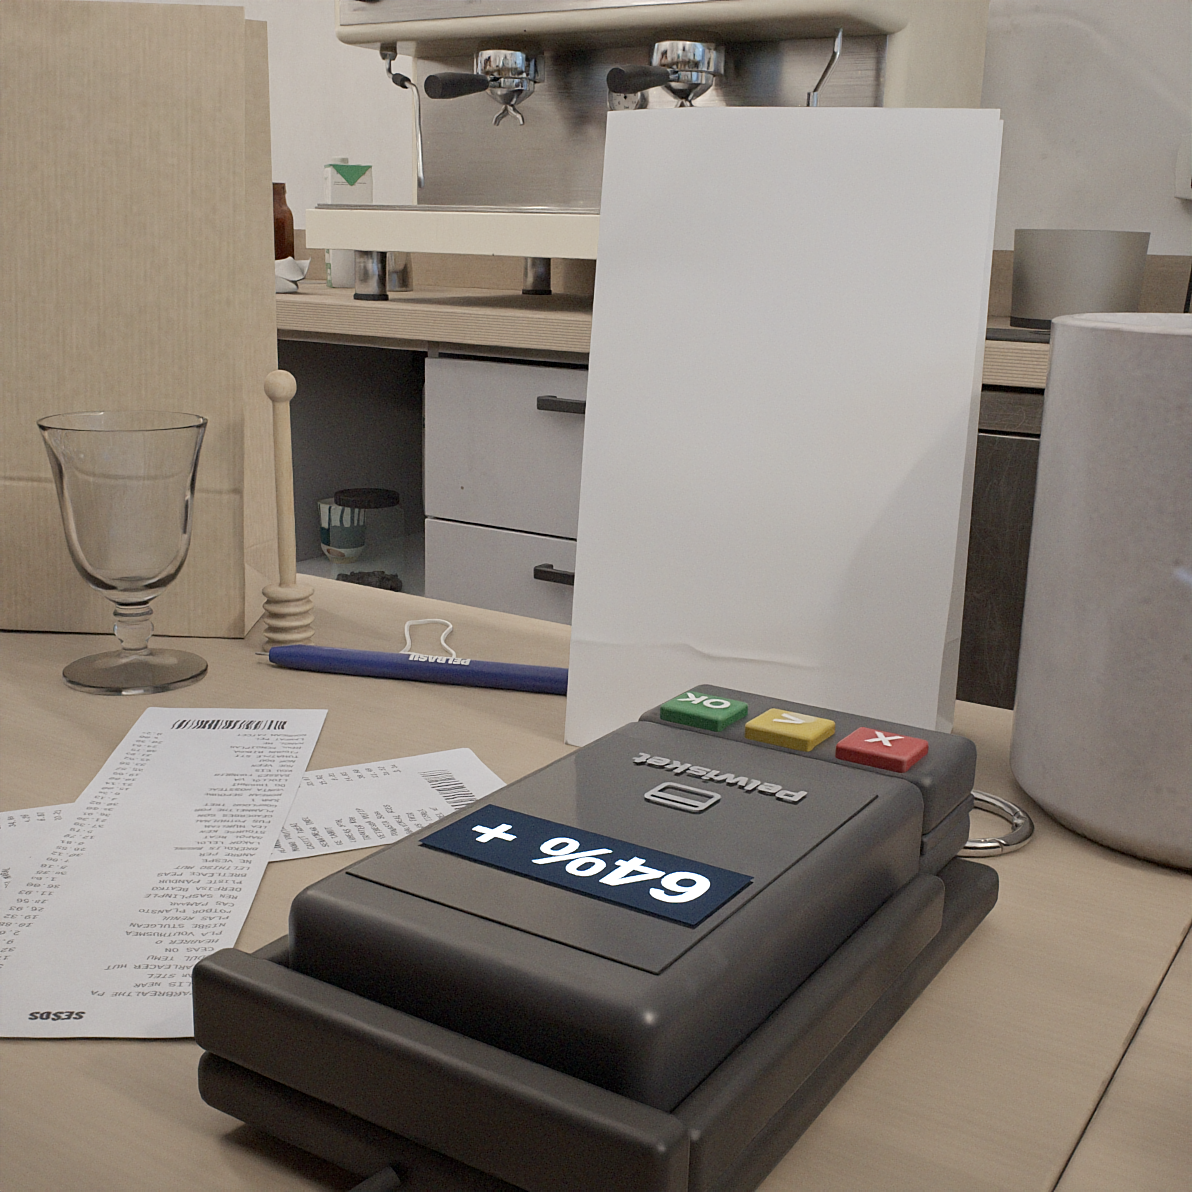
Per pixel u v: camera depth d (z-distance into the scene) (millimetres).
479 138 2022
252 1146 267
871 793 320
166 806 419
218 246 567
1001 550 1507
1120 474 385
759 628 456
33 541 587
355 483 2489
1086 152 1960
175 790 431
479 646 594
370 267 1959
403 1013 250
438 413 1874
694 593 461
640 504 463
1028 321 1743
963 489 478
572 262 2400
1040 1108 286
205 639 593
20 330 574
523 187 1999
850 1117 281
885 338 435
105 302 572
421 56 2040
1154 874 395
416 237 1851
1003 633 1523
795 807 311
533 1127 226
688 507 458
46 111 562
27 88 561
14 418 579
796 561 449
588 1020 234
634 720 473
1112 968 343
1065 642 408
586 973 240
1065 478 404
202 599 592
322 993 255
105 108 561
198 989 264
